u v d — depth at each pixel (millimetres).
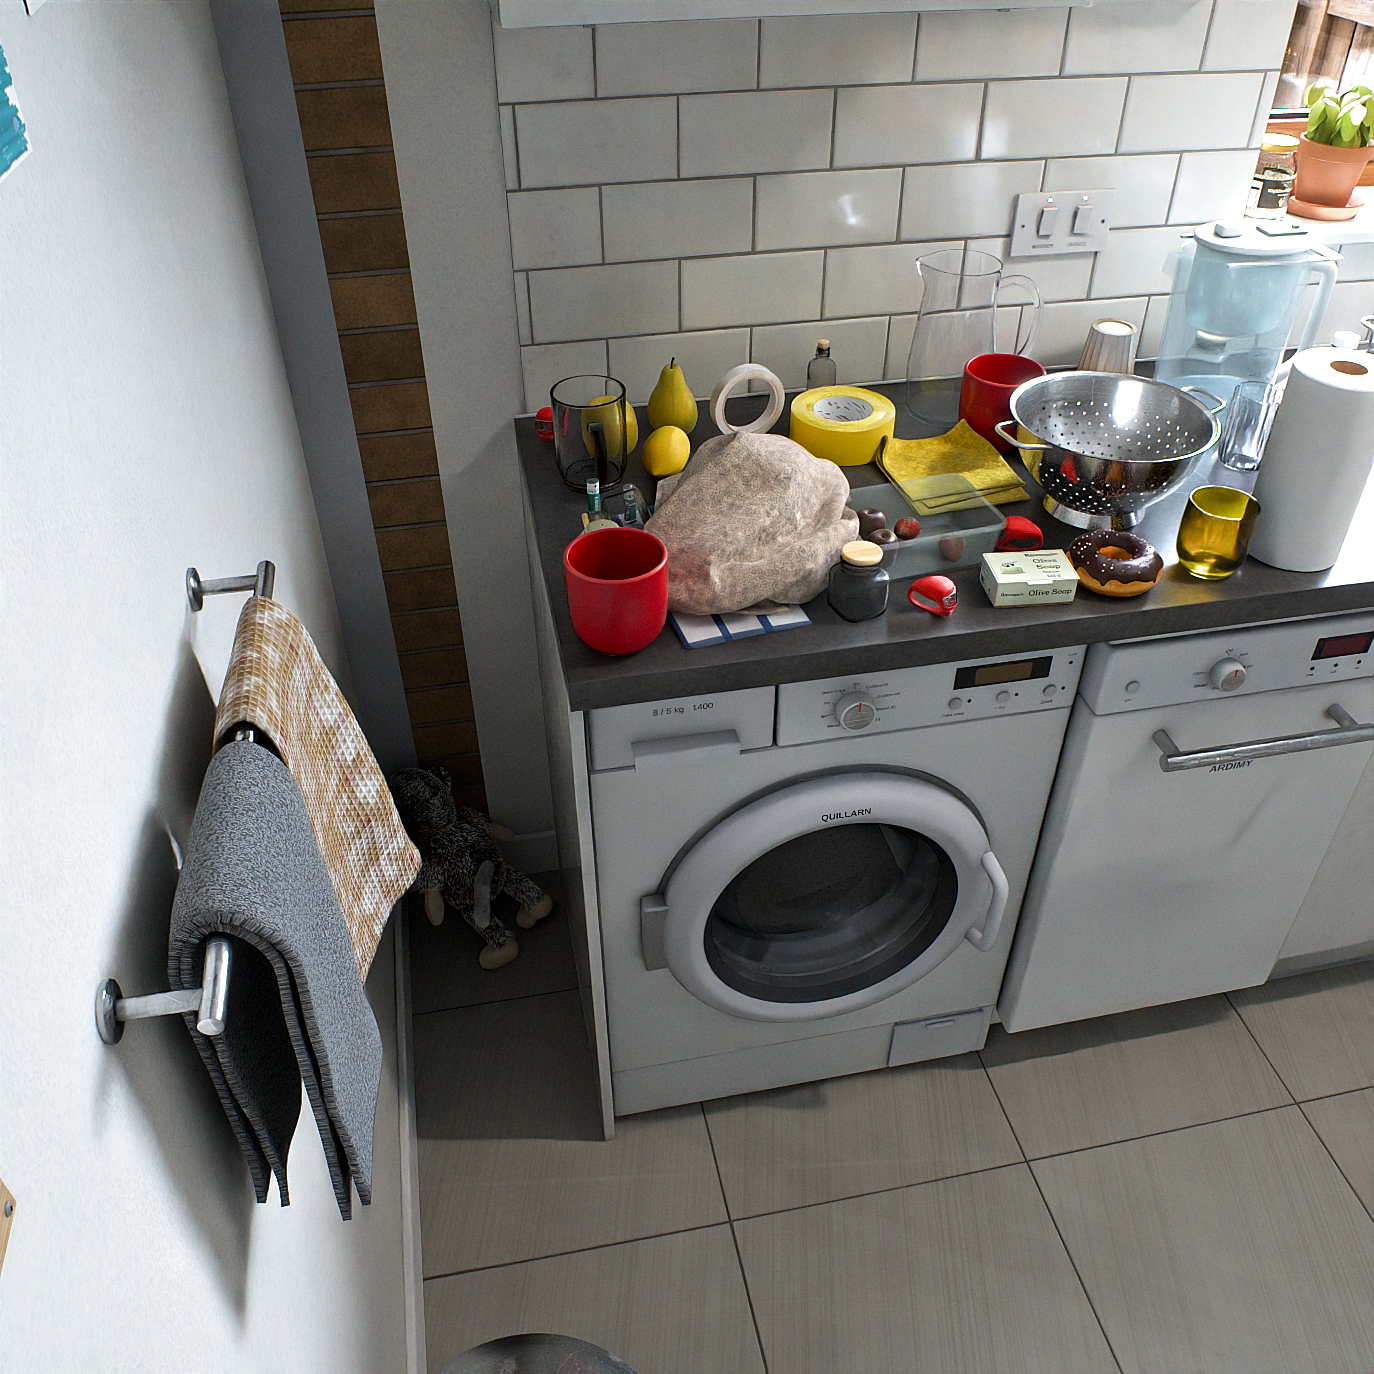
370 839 1024
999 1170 1775
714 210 1568
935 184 1602
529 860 2222
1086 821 1560
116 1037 617
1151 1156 1789
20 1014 515
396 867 1074
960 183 1608
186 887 667
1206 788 1568
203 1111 770
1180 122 1613
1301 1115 1837
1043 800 1574
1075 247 1686
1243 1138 1809
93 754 654
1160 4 1512
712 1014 1717
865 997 1686
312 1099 738
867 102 1520
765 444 1328
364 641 1877
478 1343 1587
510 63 1412
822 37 1461
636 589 1184
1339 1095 1863
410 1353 1486
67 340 696
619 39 1419
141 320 871
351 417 1651
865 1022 1805
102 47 845
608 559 1273
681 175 1532
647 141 1497
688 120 1491
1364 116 1643
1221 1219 1709
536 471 1566
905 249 1651
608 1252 1685
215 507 1050
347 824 986
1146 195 1669
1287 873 1725
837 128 1533
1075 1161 1785
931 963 1665
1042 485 1429
